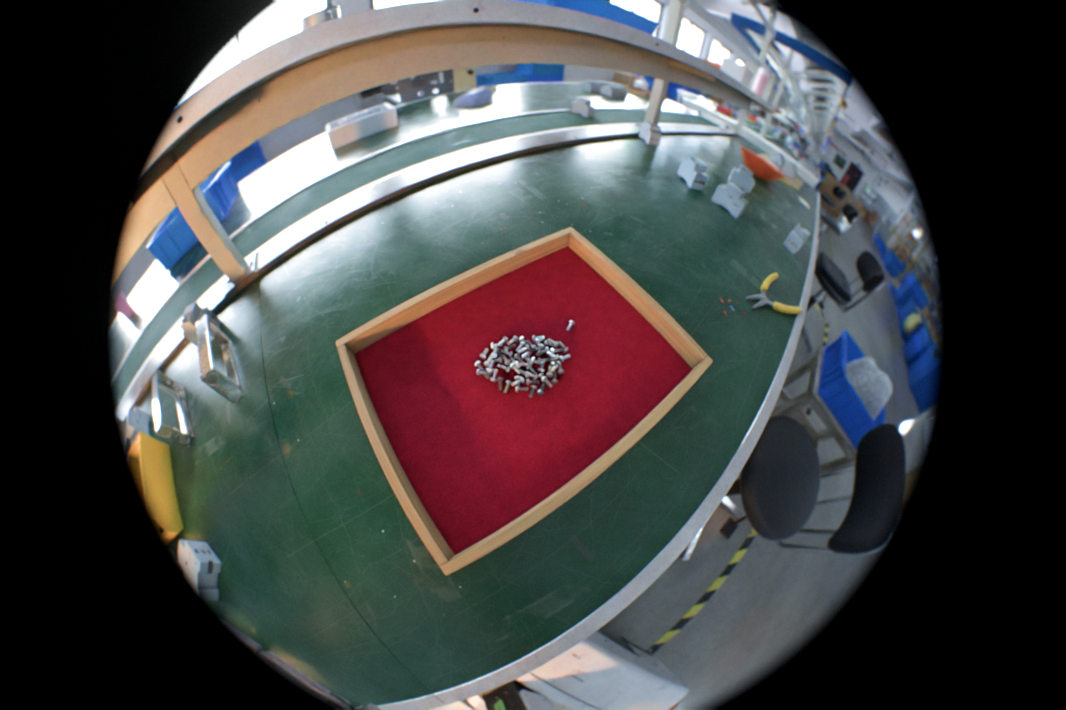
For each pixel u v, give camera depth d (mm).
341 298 340
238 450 212
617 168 575
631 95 1341
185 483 156
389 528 204
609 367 296
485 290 344
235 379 259
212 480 178
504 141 605
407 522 209
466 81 1156
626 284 333
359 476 227
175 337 268
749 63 822
